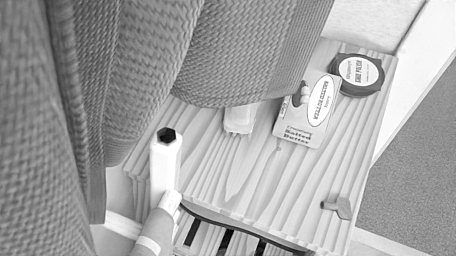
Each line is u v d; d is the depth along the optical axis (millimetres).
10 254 124
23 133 101
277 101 673
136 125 334
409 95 752
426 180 1320
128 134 344
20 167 105
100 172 337
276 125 622
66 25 101
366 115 653
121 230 562
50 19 106
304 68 373
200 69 351
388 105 786
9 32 84
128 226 559
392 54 723
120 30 267
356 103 664
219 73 353
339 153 625
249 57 343
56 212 128
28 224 120
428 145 1376
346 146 629
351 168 612
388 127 824
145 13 253
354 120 650
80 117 133
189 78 366
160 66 282
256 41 330
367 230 1256
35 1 90
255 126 654
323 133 597
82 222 152
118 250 807
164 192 536
